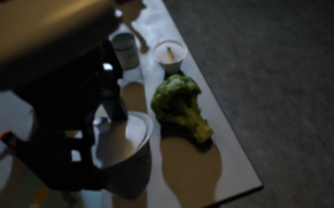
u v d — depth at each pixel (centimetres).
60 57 12.8
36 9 12.4
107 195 66.6
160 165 70.1
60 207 65.5
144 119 33.1
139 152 29.0
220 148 71.5
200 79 85.3
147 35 98.8
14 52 11.7
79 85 20.2
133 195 32.3
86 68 20.0
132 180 30.4
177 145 72.9
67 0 12.7
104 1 13.0
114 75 30.9
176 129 75.7
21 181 70.1
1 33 11.8
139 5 109.4
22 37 11.8
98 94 26.6
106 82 26.9
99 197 66.2
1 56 11.6
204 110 78.6
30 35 11.9
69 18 12.4
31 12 12.3
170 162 70.3
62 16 12.3
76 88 20.2
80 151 24.0
